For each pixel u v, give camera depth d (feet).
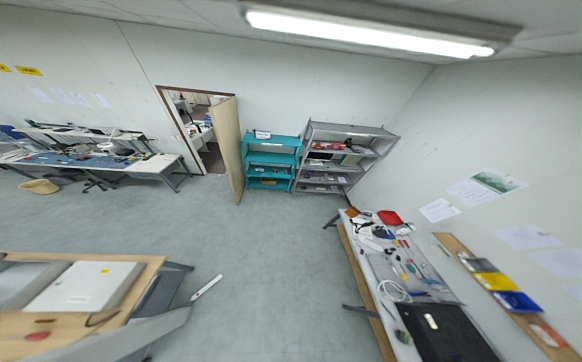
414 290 3.862
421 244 4.872
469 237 3.749
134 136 7.098
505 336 3.039
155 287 4.647
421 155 5.226
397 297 3.693
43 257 3.495
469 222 3.782
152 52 4.871
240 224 7.495
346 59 4.971
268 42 4.639
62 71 5.343
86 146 7.763
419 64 5.064
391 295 3.716
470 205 3.788
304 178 8.879
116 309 2.903
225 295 5.086
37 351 2.412
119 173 9.798
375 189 7.315
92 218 6.945
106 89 5.832
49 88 5.822
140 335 2.734
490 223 3.426
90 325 2.676
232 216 7.854
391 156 6.561
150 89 5.815
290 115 6.661
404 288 3.808
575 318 2.395
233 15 2.775
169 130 7.392
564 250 2.547
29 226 6.344
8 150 7.529
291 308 4.978
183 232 6.829
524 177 3.039
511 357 2.940
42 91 5.919
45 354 1.603
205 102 28.970
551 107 2.830
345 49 4.421
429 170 4.899
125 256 3.689
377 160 7.099
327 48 4.584
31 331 2.574
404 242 5.002
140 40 4.631
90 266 3.158
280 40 4.293
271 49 4.777
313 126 6.059
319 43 4.085
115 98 6.117
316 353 4.215
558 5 1.447
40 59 5.058
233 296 5.085
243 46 4.724
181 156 8.928
